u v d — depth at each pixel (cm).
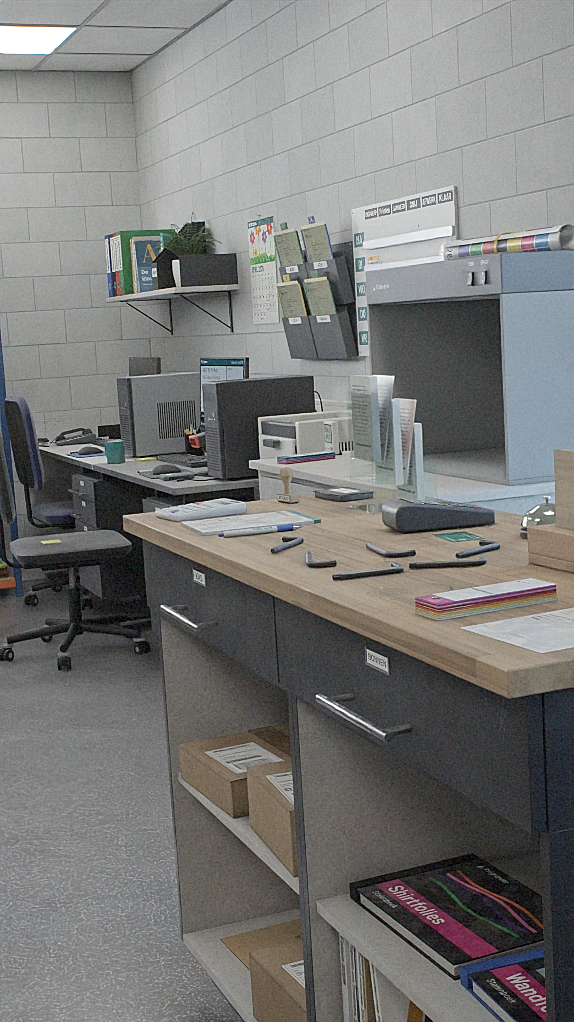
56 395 737.5
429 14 431.9
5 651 555.1
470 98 414.2
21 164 718.0
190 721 266.9
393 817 207.3
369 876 206.8
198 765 252.5
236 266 612.8
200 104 638.4
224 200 622.1
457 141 424.1
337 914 198.5
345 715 166.7
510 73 392.4
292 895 279.2
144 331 752.1
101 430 744.5
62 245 730.4
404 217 459.1
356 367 509.8
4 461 529.7
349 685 175.7
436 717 153.7
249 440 495.6
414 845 209.2
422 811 209.1
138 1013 262.4
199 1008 262.9
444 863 208.5
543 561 183.4
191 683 266.1
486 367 382.2
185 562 236.5
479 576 179.3
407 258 460.2
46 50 663.3
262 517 242.2
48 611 653.8
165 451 609.2
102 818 369.4
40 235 725.5
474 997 172.0
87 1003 267.6
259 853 225.7
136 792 388.7
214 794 246.5
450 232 429.1
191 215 667.1
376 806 206.0
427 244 446.2
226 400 490.9
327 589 176.7
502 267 302.7
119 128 735.4
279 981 224.1
